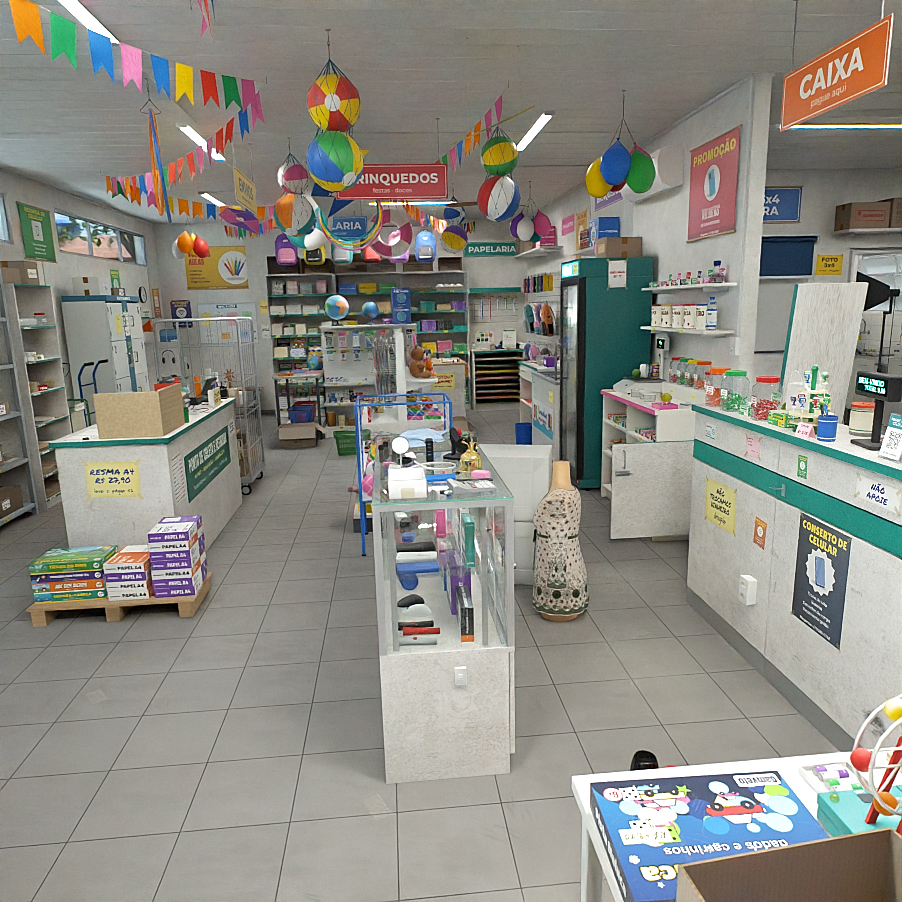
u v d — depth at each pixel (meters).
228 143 5.451
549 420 6.733
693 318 4.765
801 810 1.025
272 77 3.935
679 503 4.530
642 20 3.269
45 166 6.121
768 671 2.928
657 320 5.360
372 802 2.281
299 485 6.426
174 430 4.202
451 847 2.083
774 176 7.168
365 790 2.338
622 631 3.419
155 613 3.761
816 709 2.599
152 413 3.967
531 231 7.391
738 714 2.712
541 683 2.969
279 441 8.611
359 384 8.784
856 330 3.418
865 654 2.305
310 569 4.341
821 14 3.253
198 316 10.507
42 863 2.062
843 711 2.434
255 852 2.083
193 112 4.583
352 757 2.512
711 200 4.660
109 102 4.321
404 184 4.946
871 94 4.569
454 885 1.946
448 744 2.360
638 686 2.927
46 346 6.119
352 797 2.306
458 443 2.791
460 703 2.333
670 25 3.337
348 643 3.368
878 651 2.242
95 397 3.918
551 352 9.372
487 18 3.201
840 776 1.153
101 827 2.200
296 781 2.392
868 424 2.569
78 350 7.189
